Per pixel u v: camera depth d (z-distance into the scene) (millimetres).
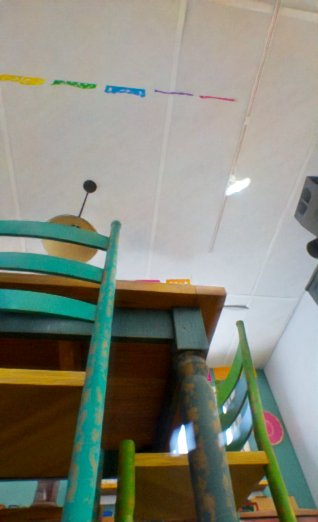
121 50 2033
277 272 3264
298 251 3116
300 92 2252
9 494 2765
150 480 780
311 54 2116
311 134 2436
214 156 2489
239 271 3221
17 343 881
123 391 1060
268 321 3714
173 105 2248
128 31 1976
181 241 2953
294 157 2537
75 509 367
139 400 1100
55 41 1982
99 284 788
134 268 3108
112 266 740
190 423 586
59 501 2773
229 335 3821
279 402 3820
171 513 945
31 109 2203
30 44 1982
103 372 536
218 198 2711
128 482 682
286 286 3392
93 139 2351
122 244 2929
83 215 2723
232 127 2366
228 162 2526
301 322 3479
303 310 3458
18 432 595
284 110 2318
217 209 2775
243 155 2500
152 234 2881
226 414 1197
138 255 3017
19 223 790
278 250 3092
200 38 2022
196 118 2311
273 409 3818
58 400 539
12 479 1181
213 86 2192
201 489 500
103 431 1216
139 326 771
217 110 2288
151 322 788
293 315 3649
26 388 512
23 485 2833
